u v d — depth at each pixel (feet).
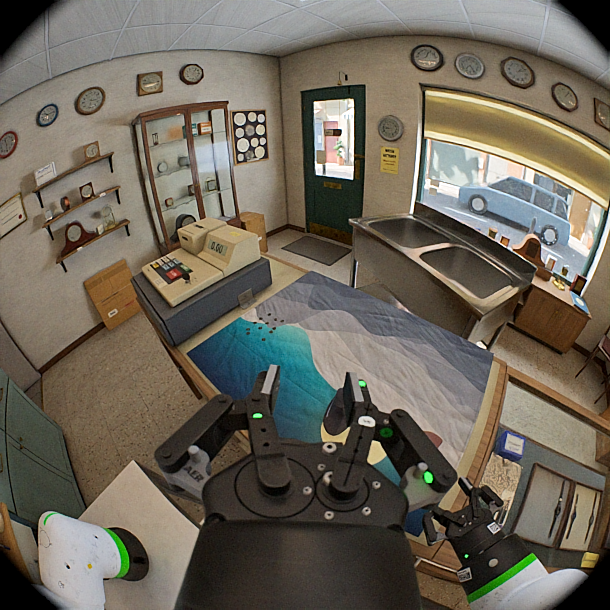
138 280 2.648
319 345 2.271
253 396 0.423
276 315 2.619
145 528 0.978
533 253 5.184
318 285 3.029
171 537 0.980
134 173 5.787
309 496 0.241
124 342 6.338
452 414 1.594
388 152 7.180
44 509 1.023
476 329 3.334
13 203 2.663
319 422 1.669
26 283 3.878
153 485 1.301
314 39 5.126
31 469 1.402
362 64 5.526
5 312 3.278
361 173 8.419
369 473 0.278
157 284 2.371
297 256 10.028
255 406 0.403
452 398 1.708
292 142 9.473
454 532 0.628
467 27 2.172
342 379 1.965
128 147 5.163
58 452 2.644
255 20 3.399
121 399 4.750
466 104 4.649
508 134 4.287
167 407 4.752
